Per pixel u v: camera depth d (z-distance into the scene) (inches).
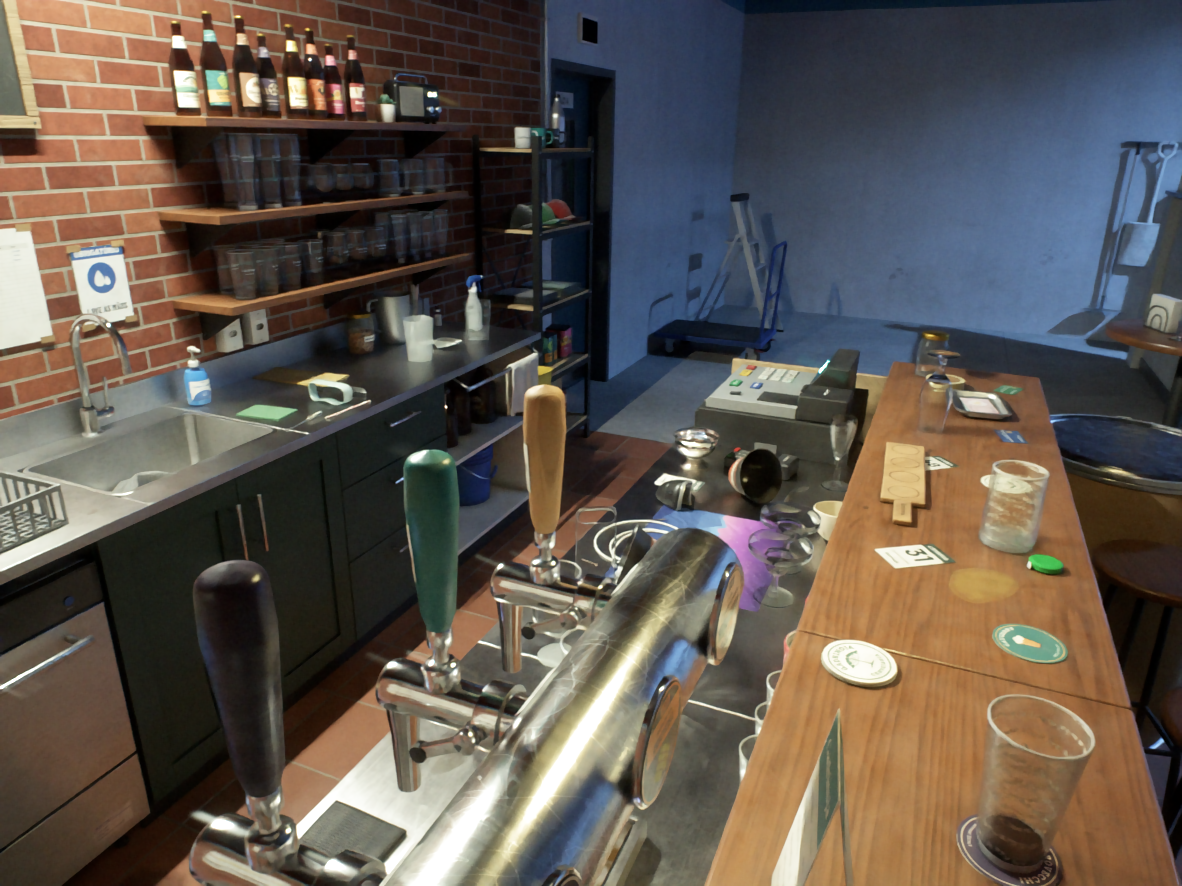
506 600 28.17
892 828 32.27
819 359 270.30
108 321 86.08
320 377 114.87
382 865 17.11
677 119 263.77
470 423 145.69
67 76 86.08
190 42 98.71
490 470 150.76
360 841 39.11
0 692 63.81
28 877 70.99
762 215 337.36
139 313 98.05
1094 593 49.41
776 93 320.63
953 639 44.58
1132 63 274.26
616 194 227.04
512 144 171.53
